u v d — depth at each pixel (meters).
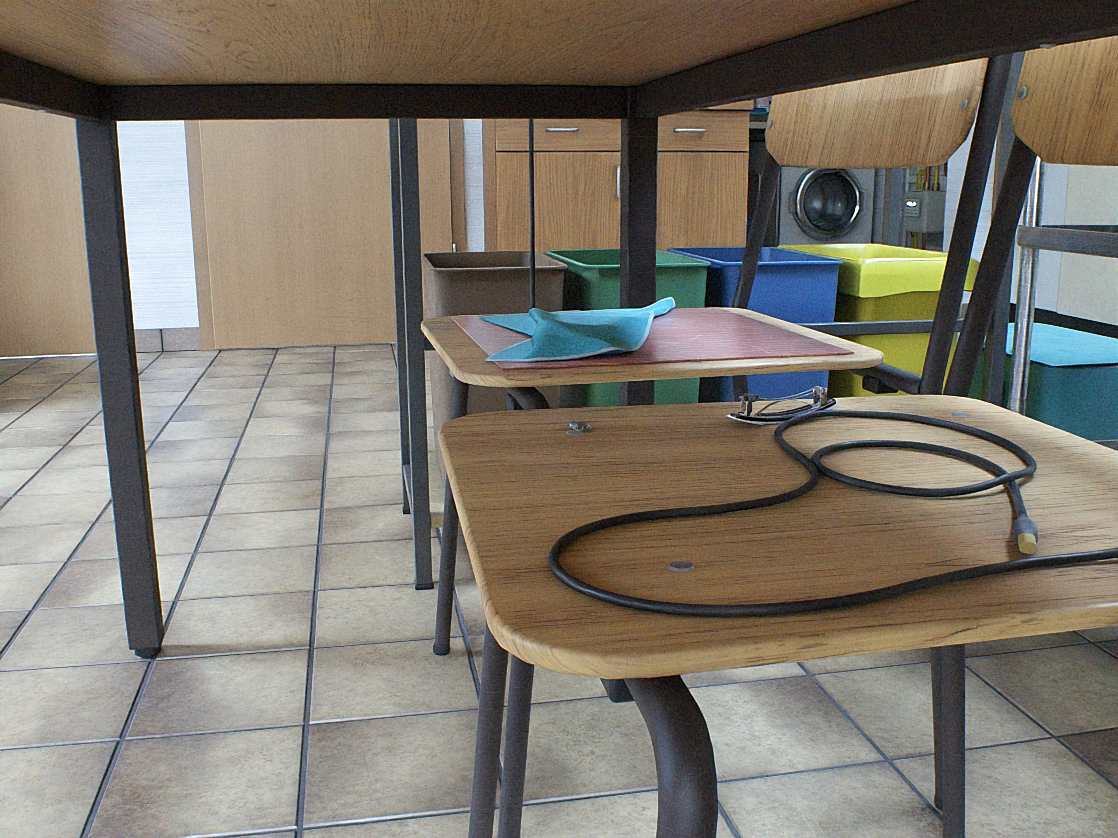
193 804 1.035
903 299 1.679
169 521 1.899
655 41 0.878
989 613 0.394
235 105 1.239
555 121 3.477
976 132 0.895
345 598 1.551
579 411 0.738
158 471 2.224
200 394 3.012
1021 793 1.041
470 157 3.816
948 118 0.930
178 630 1.439
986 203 4.242
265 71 1.093
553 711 1.220
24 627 1.445
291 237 3.726
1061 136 0.728
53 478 2.174
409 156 1.442
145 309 3.716
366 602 1.537
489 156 3.622
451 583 1.346
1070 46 0.728
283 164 3.666
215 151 3.614
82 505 1.992
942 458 0.611
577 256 1.893
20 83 0.904
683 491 0.551
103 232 1.232
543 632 0.382
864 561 0.450
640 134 1.328
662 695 0.369
